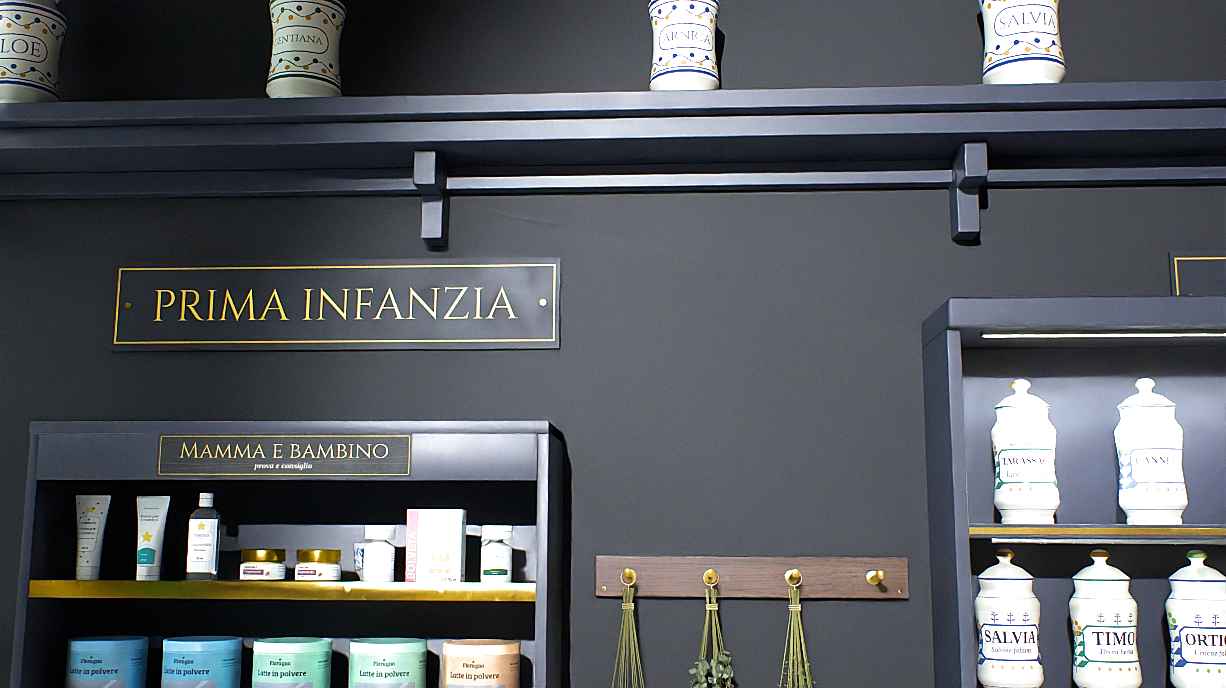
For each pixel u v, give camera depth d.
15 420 2.245
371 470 1.938
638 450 2.161
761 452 2.147
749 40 2.273
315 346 2.221
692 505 2.139
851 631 2.087
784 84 2.254
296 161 2.216
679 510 2.140
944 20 2.254
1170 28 2.224
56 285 2.282
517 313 2.207
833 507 2.123
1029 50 2.057
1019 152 2.145
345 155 2.180
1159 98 2.000
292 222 2.272
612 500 2.150
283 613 2.139
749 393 2.165
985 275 2.172
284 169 2.261
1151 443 1.942
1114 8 2.237
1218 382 2.101
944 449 1.970
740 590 2.090
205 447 1.962
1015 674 1.903
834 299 2.183
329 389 2.216
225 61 2.334
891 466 2.128
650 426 2.167
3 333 2.274
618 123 2.085
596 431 2.172
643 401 2.175
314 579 1.956
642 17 2.294
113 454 1.970
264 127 2.126
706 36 2.128
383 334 2.216
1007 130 2.039
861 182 2.184
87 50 2.357
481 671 1.919
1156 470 1.936
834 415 2.149
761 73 2.261
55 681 2.031
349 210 2.269
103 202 2.303
